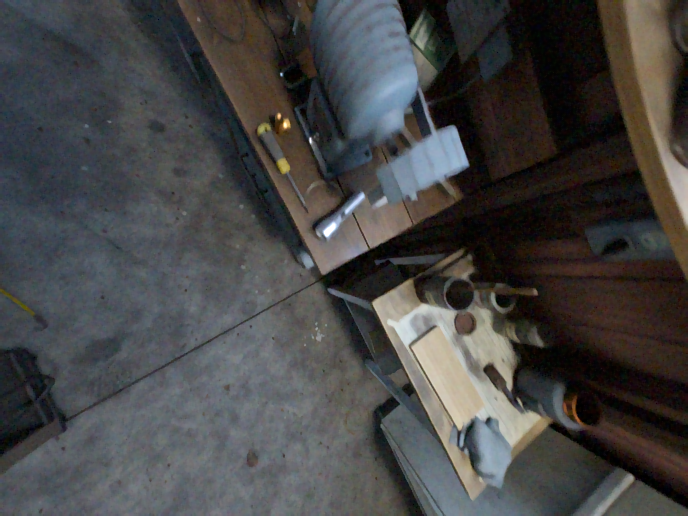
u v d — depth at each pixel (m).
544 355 0.881
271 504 1.385
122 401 1.203
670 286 0.654
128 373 1.208
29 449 0.998
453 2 0.649
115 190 1.204
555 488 0.934
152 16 1.271
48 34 1.172
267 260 1.384
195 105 1.304
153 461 1.238
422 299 0.732
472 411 0.775
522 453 1.048
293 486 1.418
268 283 1.384
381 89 0.357
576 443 1.020
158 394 1.239
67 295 1.155
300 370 1.433
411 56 0.374
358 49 0.351
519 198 0.718
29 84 1.149
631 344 0.780
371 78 0.353
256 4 0.552
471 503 0.979
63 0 1.191
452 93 0.681
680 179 0.379
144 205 1.230
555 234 0.776
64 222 1.157
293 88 0.566
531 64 0.573
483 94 0.664
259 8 0.554
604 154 0.557
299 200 0.569
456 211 0.914
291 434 1.416
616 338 0.800
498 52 0.575
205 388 1.292
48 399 1.097
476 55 0.647
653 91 0.364
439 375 0.747
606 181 0.644
